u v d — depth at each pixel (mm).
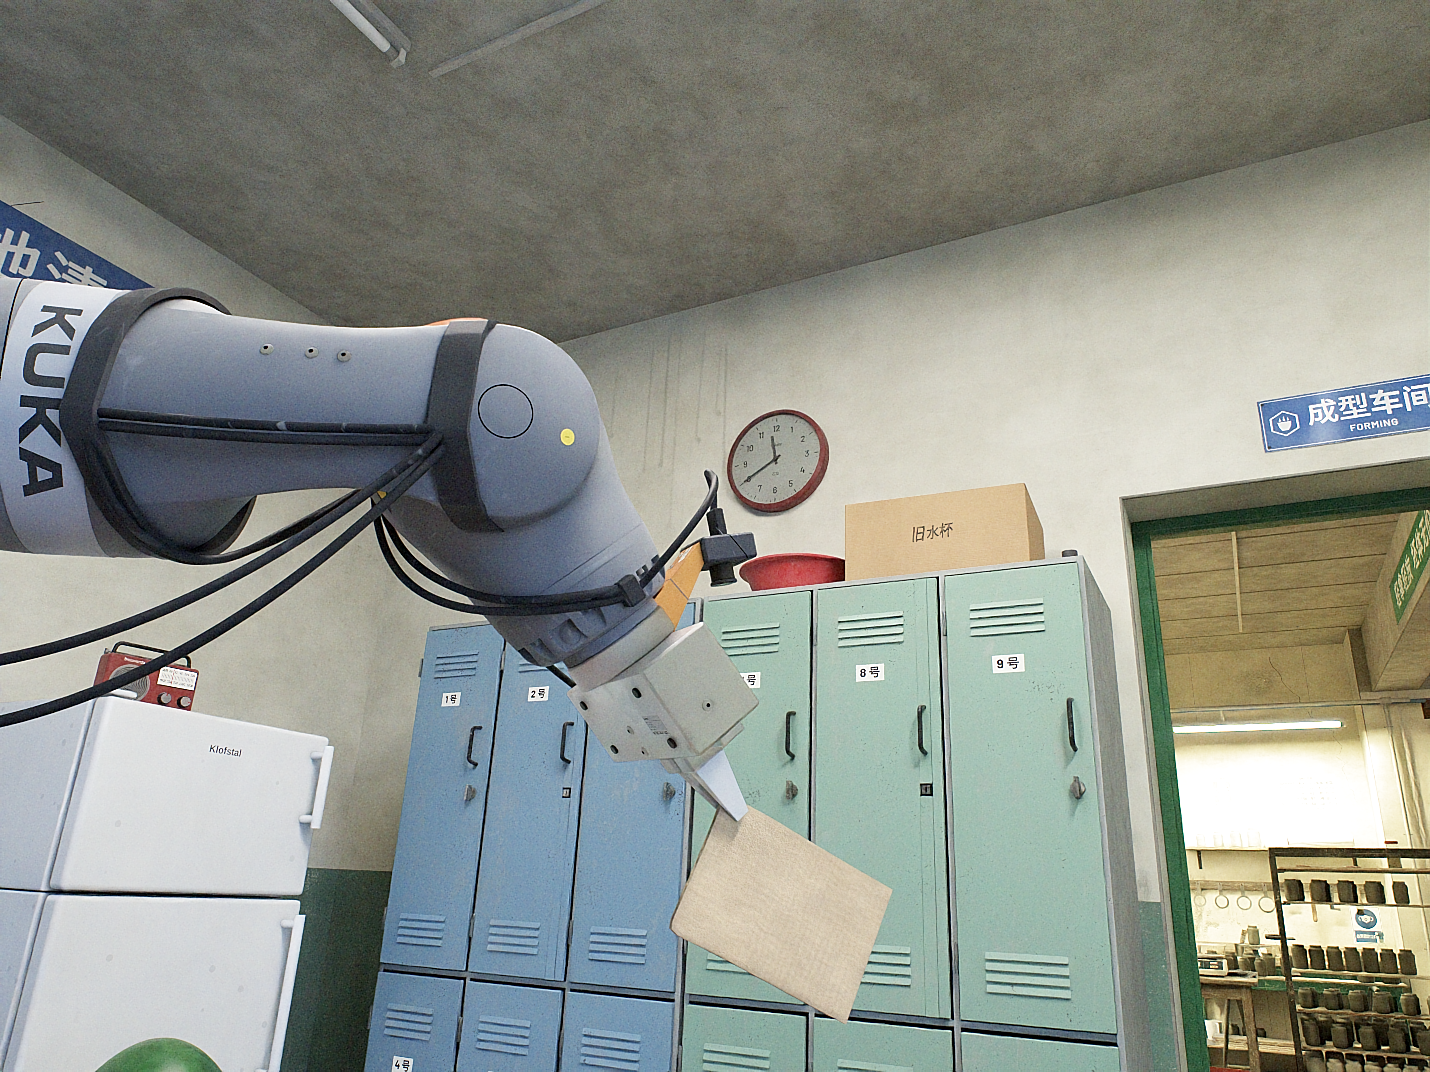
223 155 2554
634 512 550
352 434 445
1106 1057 1598
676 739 510
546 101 2335
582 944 2109
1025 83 2223
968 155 2448
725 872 558
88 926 1807
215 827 2057
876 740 1953
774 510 2735
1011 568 1954
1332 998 5378
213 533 493
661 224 2754
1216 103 2253
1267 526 2359
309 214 2772
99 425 424
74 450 429
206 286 2908
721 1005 2085
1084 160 2446
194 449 443
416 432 440
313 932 2962
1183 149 2395
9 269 2414
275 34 2176
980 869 1783
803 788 1991
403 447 449
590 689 542
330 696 3129
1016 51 2140
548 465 474
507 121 2402
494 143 2476
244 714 2847
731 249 2849
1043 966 1684
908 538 2140
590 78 2263
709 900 550
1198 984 2071
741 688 519
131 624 379
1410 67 2130
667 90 2288
